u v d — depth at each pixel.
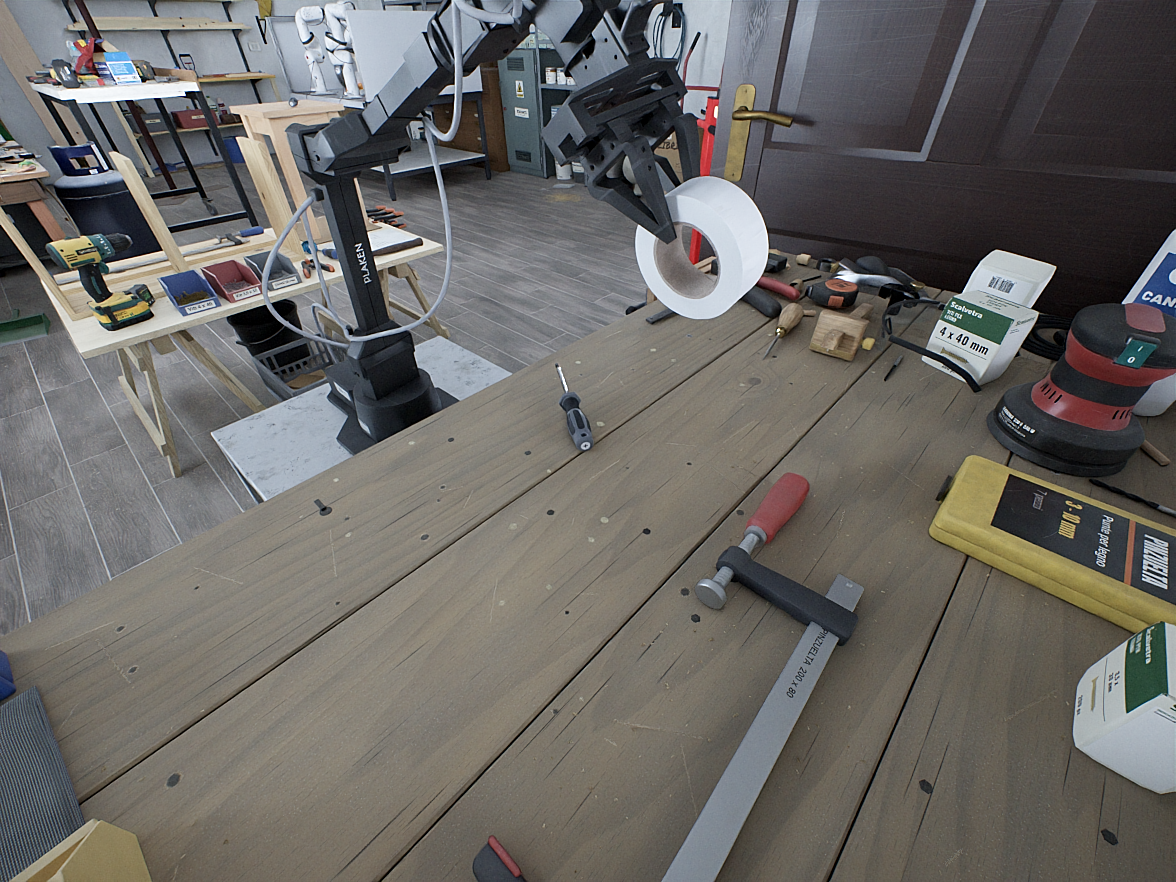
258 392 2.108
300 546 0.450
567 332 2.490
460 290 2.921
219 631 0.386
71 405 2.054
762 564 0.427
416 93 0.454
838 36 0.907
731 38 0.994
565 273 3.102
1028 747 0.316
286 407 0.908
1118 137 0.791
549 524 0.465
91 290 1.359
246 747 0.323
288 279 1.641
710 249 1.252
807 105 0.987
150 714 0.339
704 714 0.334
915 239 1.008
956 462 0.523
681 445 0.551
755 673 0.355
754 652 0.366
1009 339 0.591
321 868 0.275
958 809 0.291
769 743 0.309
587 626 0.385
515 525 0.465
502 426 0.583
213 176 5.493
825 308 0.816
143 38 5.314
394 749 0.320
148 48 5.370
